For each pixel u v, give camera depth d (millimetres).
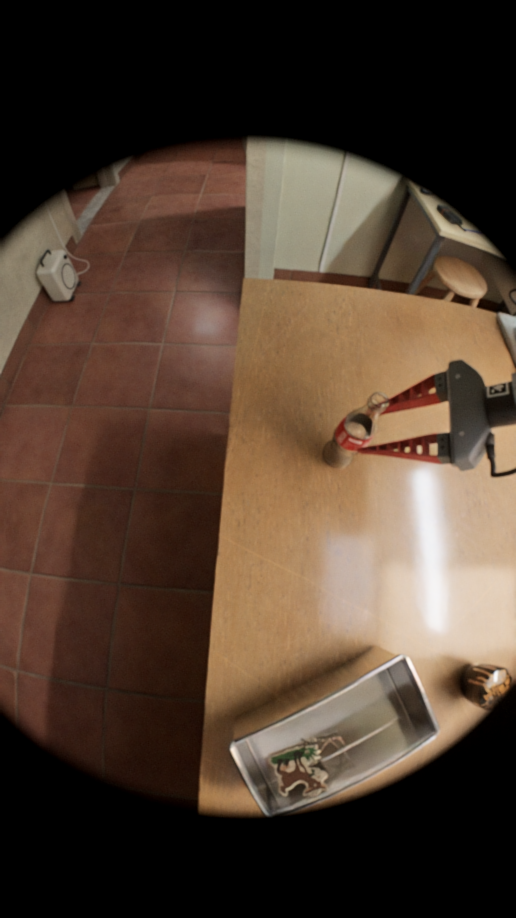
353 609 429
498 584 438
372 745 345
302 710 315
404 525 469
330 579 442
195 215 2028
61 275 1569
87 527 1283
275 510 475
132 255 1864
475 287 1208
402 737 331
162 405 1482
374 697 388
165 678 1098
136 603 1187
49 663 1098
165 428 1440
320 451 509
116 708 1054
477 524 470
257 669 402
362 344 586
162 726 1039
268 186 1038
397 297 635
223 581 440
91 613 1169
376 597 434
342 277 1707
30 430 1432
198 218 2009
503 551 455
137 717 1047
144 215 2034
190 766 990
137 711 1054
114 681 1088
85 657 1113
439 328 608
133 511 1309
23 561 1228
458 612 425
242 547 456
